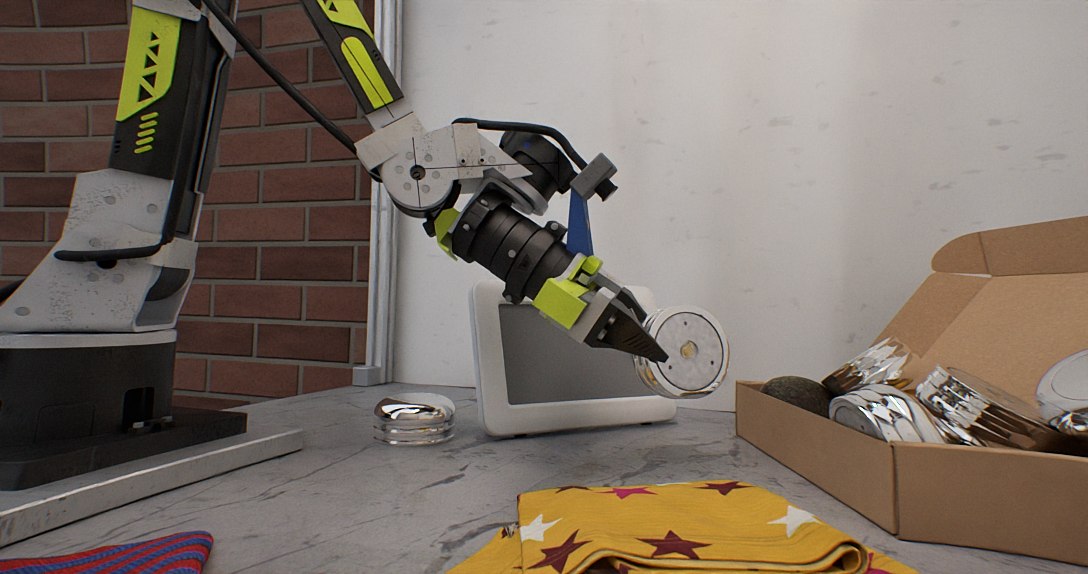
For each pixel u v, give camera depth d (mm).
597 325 437
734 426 673
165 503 396
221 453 452
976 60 700
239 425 500
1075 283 543
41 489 377
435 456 508
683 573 250
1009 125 686
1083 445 423
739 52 779
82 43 1385
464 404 757
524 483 440
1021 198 678
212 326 1238
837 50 737
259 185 1208
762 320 760
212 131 504
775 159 763
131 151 449
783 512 303
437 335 923
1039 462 368
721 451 556
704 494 343
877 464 384
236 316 1217
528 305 626
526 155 500
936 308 634
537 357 611
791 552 270
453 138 482
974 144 696
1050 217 668
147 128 451
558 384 613
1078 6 675
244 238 1217
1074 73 671
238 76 1236
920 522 365
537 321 625
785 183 757
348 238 1127
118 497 390
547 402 598
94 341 433
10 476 381
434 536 341
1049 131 673
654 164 818
